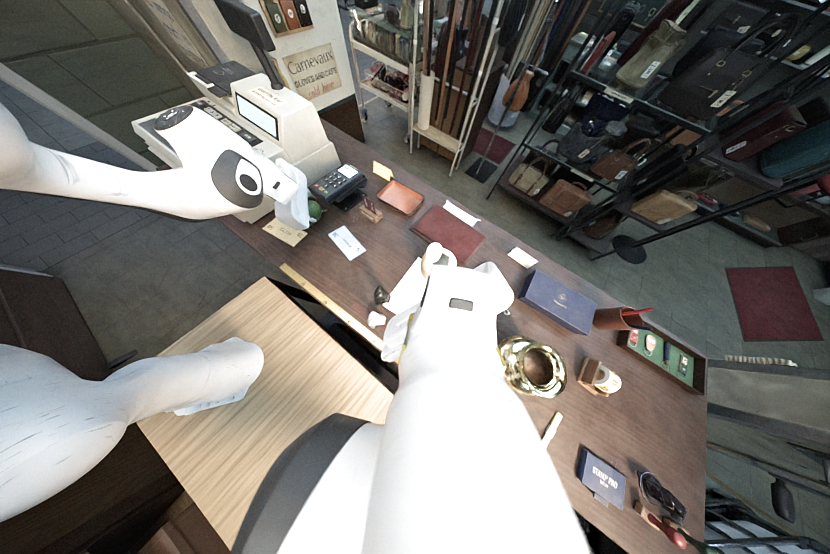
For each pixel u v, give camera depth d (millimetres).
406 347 144
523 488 58
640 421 505
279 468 113
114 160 1690
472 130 1873
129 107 1097
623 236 1989
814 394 464
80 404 220
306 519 96
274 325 569
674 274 1880
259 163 384
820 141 808
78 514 602
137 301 1270
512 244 693
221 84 546
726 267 1997
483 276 154
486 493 55
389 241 641
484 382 94
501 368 133
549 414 488
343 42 1416
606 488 428
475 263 643
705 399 547
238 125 564
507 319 577
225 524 405
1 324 938
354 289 562
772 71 1584
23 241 1340
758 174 935
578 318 557
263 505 98
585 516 417
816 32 855
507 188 1769
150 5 685
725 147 976
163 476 785
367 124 2284
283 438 470
